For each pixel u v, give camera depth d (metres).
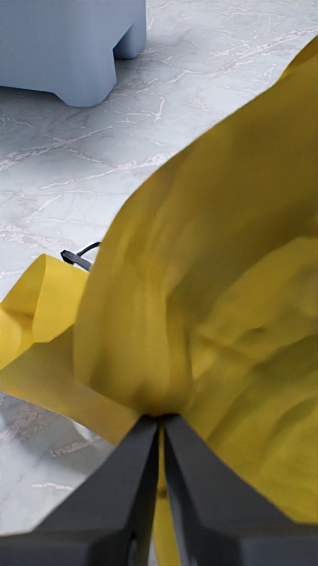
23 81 0.421
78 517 0.064
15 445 0.218
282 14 0.562
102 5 0.373
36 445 0.218
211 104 0.423
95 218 0.324
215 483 0.073
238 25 0.545
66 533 0.055
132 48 0.486
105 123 0.410
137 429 0.098
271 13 0.566
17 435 0.221
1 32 0.374
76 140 0.393
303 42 0.504
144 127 0.402
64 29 0.352
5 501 0.201
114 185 0.349
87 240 0.310
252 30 0.533
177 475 0.084
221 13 0.573
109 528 0.061
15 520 0.196
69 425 0.223
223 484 0.073
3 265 0.298
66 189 0.348
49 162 0.373
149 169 0.360
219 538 0.052
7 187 0.354
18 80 0.422
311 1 0.587
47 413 0.228
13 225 0.324
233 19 0.558
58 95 0.423
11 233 0.318
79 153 0.380
